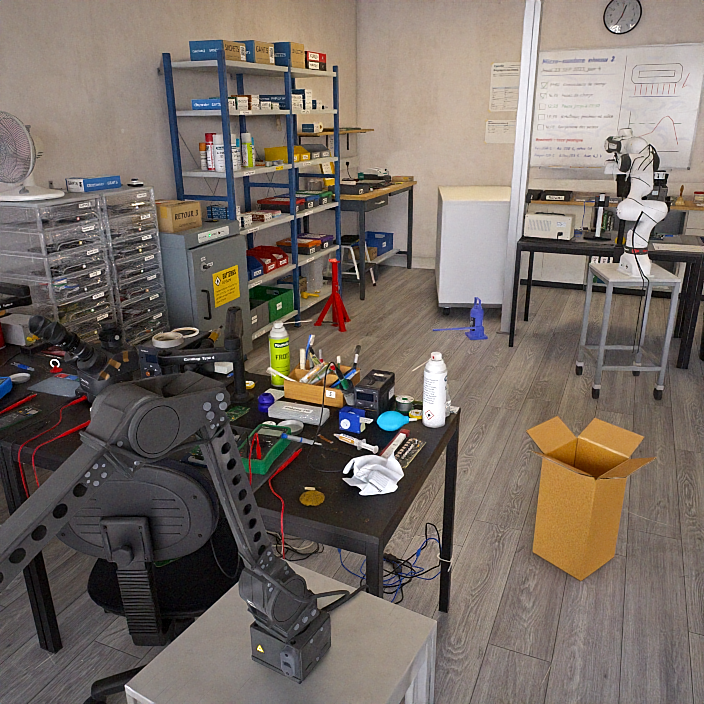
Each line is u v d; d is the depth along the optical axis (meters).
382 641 1.059
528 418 3.471
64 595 2.229
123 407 0.680
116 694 1.847
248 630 1.085
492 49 5.886
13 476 1.769
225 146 3.833
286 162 4.631
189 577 1.601
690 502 2.716
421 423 1.805
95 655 1.981
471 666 1.927
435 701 1.814
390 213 6.791
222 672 1.004
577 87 5.701
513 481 2.884
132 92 3.696
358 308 5.442
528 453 3.117
